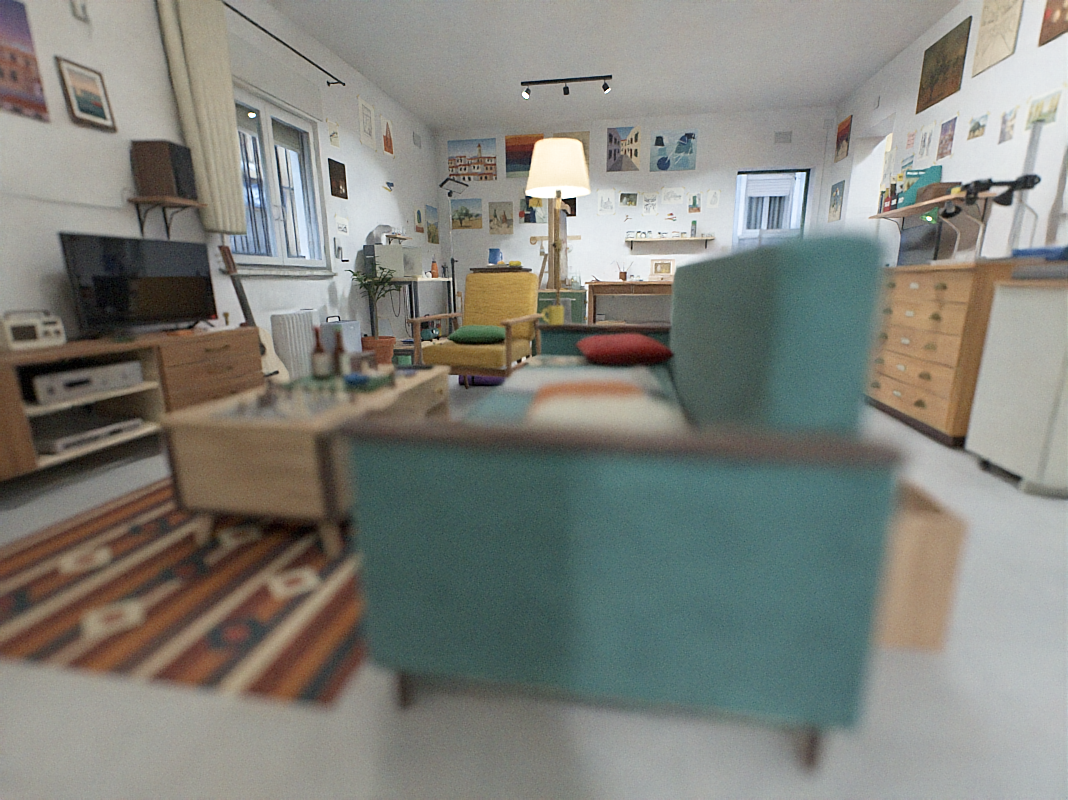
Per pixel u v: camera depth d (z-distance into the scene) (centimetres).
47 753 88.8
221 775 84.6
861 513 70.9
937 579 107.3
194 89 275.2
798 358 73.4
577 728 93.0
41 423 223.1
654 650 81.7
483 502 80.9
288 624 121.2
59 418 230.2
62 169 228.0
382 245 473.3
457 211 665.4
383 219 523.4
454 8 359.5
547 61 447.6
